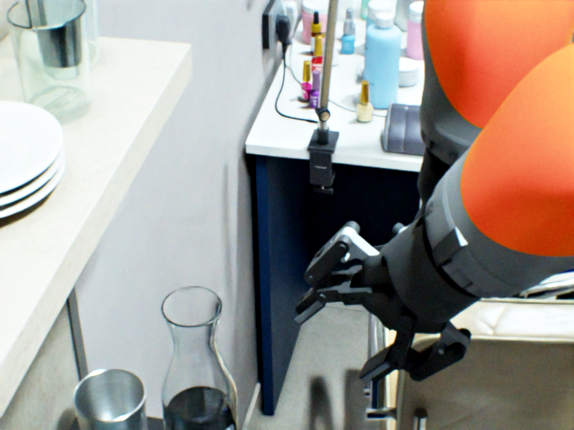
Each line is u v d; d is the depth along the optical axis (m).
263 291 2.476
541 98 0.693
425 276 0.814
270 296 2.481
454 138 0.982
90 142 0.967
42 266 0.828
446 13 0.922
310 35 2.551
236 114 2.191
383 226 2.905
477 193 0.745
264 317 2.517
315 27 2.477
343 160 2.197
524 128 0.703
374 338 1.903
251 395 2.630
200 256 2.034
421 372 0.907
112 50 1.106
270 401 2.657
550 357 1.663
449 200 0.775
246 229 2.389
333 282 0.910
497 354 1.667
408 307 0.837
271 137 2.243
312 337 2.923
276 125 2.280
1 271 0.824
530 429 1.800
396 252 0.839
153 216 1.727
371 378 0.937
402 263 0.830
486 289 0.783
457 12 0.909
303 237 2.830
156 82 1.051
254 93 2.328
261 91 2.392
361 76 2.401
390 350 0.929
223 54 2.042
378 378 0.939
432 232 0.791
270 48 2.351
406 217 2.873
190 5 1.800
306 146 2.213
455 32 0.917
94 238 0.900
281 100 2.362
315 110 2.168
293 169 2.594
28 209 0.888
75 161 0.943
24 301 0.795
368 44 2.260
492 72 0.921
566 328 1.652
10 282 0.813
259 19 2.300
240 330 2.436
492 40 0.902
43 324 0.811
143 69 1.072
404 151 2.173
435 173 1.030
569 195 0.682
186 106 1.842
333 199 2.894
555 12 0.893
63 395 1.421
